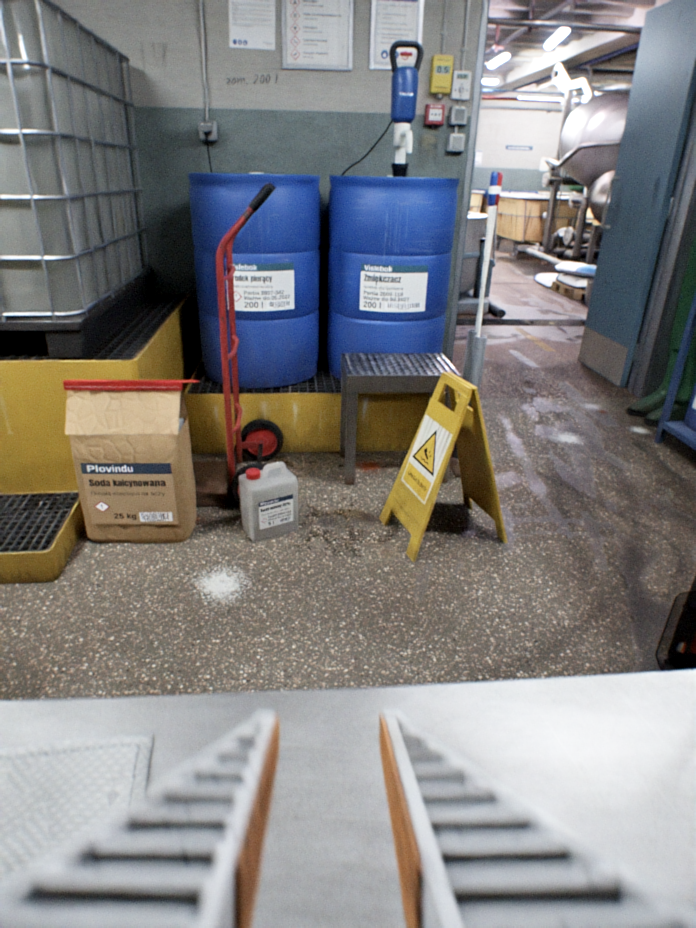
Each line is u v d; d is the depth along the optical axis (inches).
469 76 108.36
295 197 94.73
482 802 4.15
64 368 77.96
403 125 90.32
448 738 14.79
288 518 83.53
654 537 85.91
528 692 16.18
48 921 2.76
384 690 16.16
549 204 366.04
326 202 117.34
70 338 77.51
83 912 2.82
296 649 64.24
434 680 60.63
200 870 3.42
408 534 85.43
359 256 99.20
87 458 75.52
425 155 114.88
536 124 536.48
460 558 80.29
